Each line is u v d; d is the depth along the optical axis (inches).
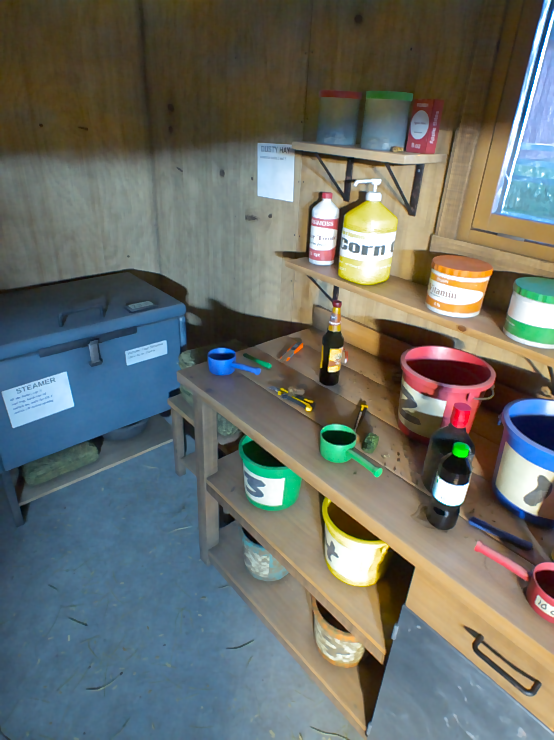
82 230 95.81
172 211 99.31
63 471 86.22
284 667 63.56
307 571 55.04
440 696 41.86
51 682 60.45
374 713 50.61
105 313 80.04
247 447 65.01
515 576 35.95
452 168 51.82
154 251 108.14
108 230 99.31
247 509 63.05
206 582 74.27
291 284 77.85
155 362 86.53
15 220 87.21
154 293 89.61
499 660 35.69
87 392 79.68
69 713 57.51
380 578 54.06
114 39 86.61
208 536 73.59
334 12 58.04
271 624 65.17
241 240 84.51
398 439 50.47
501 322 49.55
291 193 71.93
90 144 90.68
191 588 73.21
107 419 84.38
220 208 86.50
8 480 77.35
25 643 64.57
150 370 86.48
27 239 89.76
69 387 77.13
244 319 90.68
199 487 70.07
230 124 78.04
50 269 94.59
